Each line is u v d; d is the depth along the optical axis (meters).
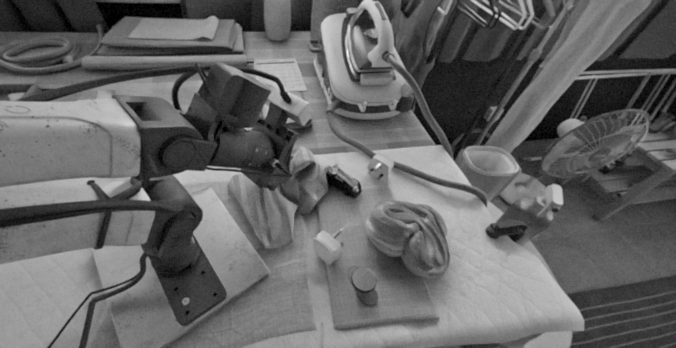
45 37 0.948
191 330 0.383
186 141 0.277
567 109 1.988
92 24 1.051
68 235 0.264
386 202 0.490
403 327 0.404
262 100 0.332
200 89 0.350
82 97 0.764
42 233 0.247
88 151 0.231
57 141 0.214
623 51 1.634
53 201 0.255
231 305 0.408
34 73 0.815
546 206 0.702
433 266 0.432
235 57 0.898
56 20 1.027
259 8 1.110
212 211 0.498
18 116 0.202
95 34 1.021
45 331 0.377
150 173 0.276
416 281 0.448
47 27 1.035
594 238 1.601
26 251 0.246
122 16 1.124
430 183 0.597
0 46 0.920
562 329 0.428
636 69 1.783
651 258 1.535
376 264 0.463
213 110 0.304
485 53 1.421
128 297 0.394
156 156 0.270
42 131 0.206
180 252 0.383
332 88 0.739
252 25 1.156
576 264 1.484
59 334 0.367
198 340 0.376
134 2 1.059
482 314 0.421
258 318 0.399
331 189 0.565
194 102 0.323
